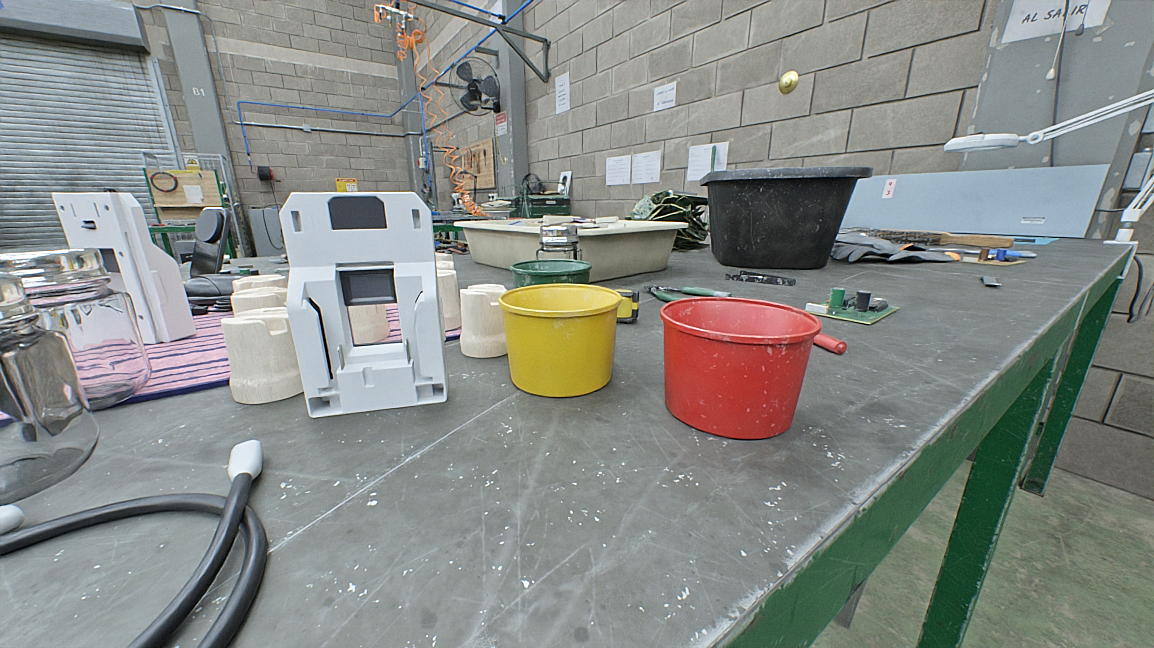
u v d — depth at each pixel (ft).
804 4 6.627
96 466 0.655
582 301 1.047
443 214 12.842
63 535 0.518
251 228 21.015
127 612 0.419
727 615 0.410
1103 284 2.462
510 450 0.687
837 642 3.142
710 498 0.572
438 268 1.456
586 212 12.341
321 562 0.475
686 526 0.523
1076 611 3.361
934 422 0.761
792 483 0.601
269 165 21.954
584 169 12.082
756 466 0.640
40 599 0.434
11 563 0.478
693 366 0.709
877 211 5.573
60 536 0.516
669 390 0.789
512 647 0.382
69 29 16.350
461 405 0.842
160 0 18.059
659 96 9.343
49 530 0.507
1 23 15.483
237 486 0.542
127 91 18.381
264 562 0.461
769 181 2.296
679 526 0.523
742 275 2.102
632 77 9.950
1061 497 4.642
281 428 0.761
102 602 0.430
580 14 11.126
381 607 0.422
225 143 20.282
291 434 0.741
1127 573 3.696
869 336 1.244
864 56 6.088
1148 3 3.731
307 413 0.815
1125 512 4.412
